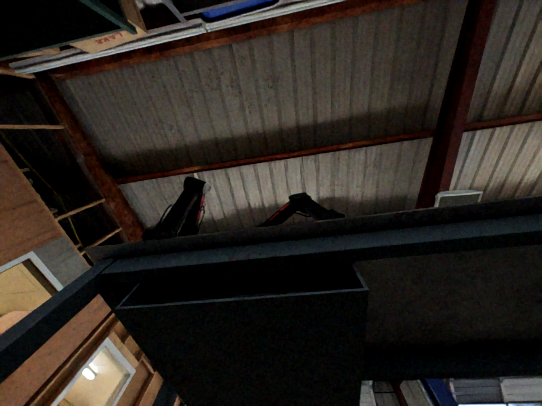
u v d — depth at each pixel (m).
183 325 0.412
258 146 3.261
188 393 0.546
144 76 2.794
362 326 0.389
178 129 3.169
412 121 3.003
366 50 2.578
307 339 0.415
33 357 2.070
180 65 2.716
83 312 2.597
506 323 0.559
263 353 0.445
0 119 3.149
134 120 3.103
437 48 2.571
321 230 0.449
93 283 0.441
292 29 2.479
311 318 0.385
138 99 2.952
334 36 2.534
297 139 3.190
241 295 0.507
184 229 0.841
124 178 3.416
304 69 2.701
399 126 3.043
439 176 2.986
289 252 0.418
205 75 2.768
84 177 3.003
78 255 2.626
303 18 2.288
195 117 3.056
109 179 3.404
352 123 3.053
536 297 0.511
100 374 4.052
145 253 0.501
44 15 1.023
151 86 2.860
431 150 3.013
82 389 4.388
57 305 0.371
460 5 2.337
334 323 0.389
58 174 3.623
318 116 3.000
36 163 3.525
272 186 3.649
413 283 0.508
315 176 3.507
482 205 0.407
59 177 3.655
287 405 0.553
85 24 1.032
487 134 3.070
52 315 0.361
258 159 3.177
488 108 2.885
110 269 0.467
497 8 2.345
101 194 3.102
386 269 0.491
